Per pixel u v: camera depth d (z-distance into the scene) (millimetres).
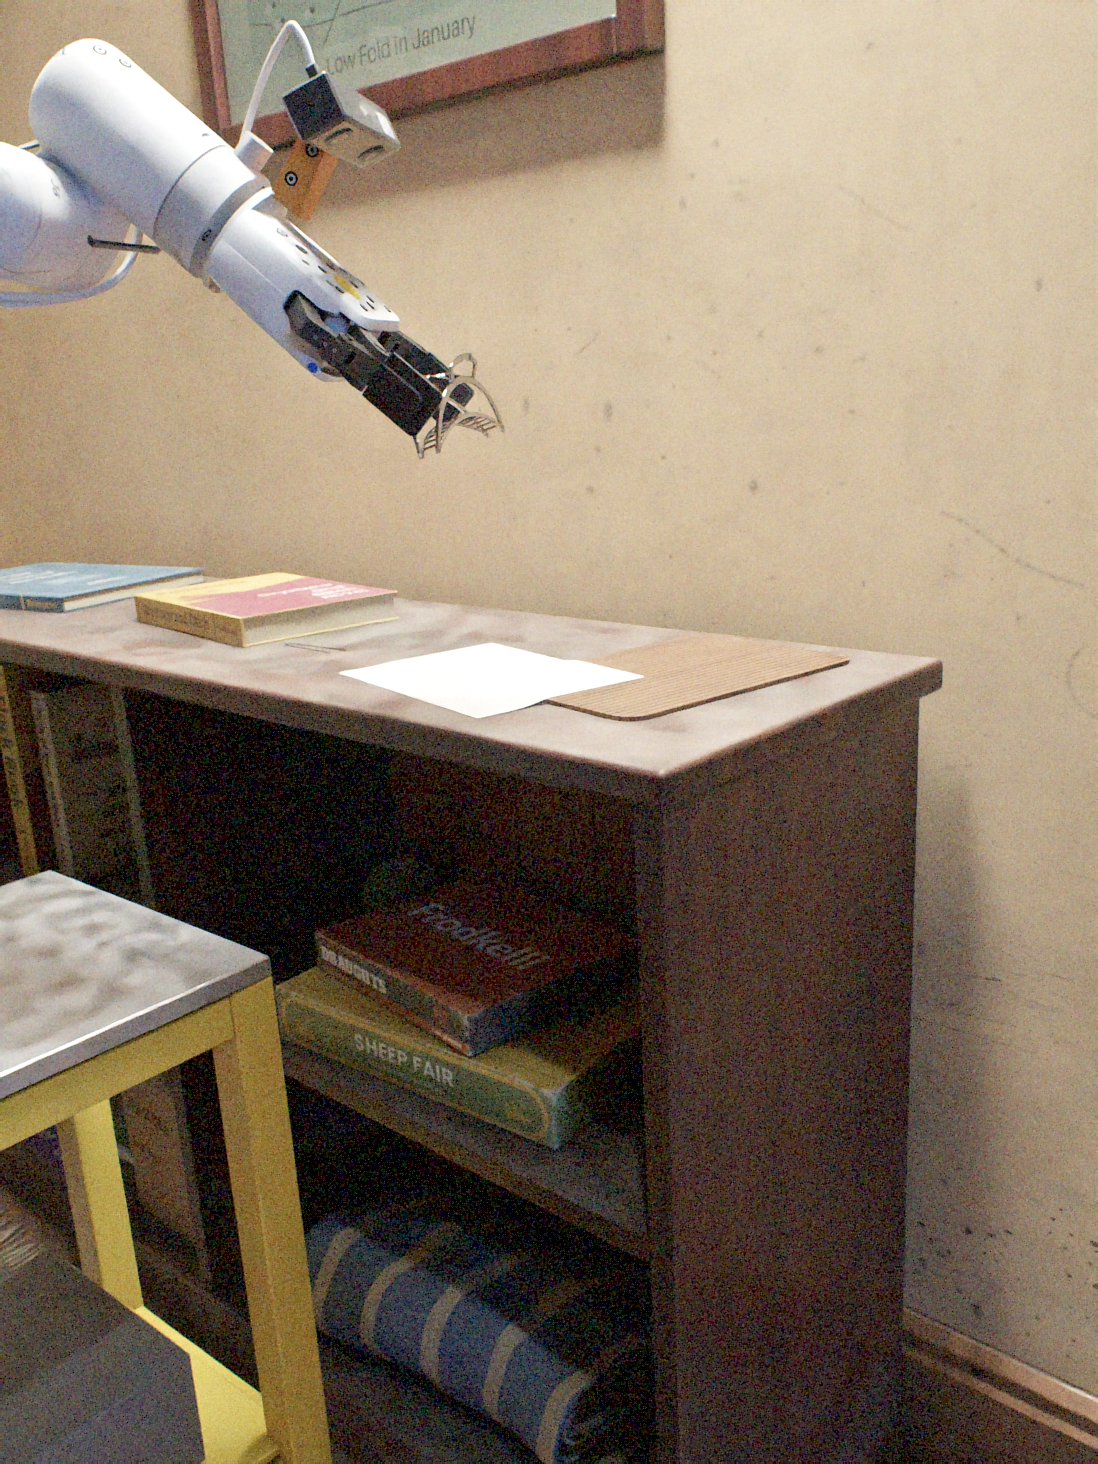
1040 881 1009
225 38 1393
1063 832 987
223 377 1565
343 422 1436
